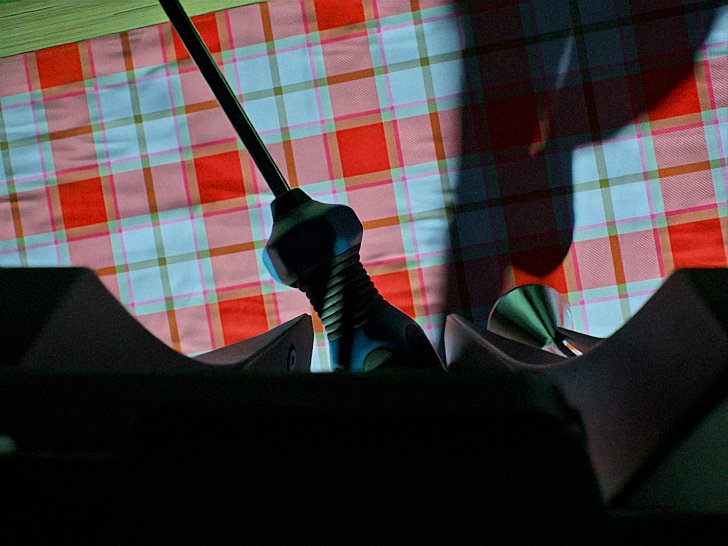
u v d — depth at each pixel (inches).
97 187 17.18
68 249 17.29
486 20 16.11
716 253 15.65
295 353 5.01
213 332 16.92
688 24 15.63
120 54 17.06
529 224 16.08
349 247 5.64
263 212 16.74
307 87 16.58
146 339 2.09
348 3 16.45
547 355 3.67
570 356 11.58
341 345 5.62
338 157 16.53
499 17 16.08
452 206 16.26
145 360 2.09
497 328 13.77
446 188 16.27
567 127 15.95
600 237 15.91
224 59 16.79
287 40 16.61
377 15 16.38
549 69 15.98
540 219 16.05
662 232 15.77
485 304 16.21
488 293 16.20
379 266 16.47
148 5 17.00
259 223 16.76
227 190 16.83
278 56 16.64
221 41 16.79
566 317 13.45
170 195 16.98
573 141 15.94
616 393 2.07
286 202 5.76
